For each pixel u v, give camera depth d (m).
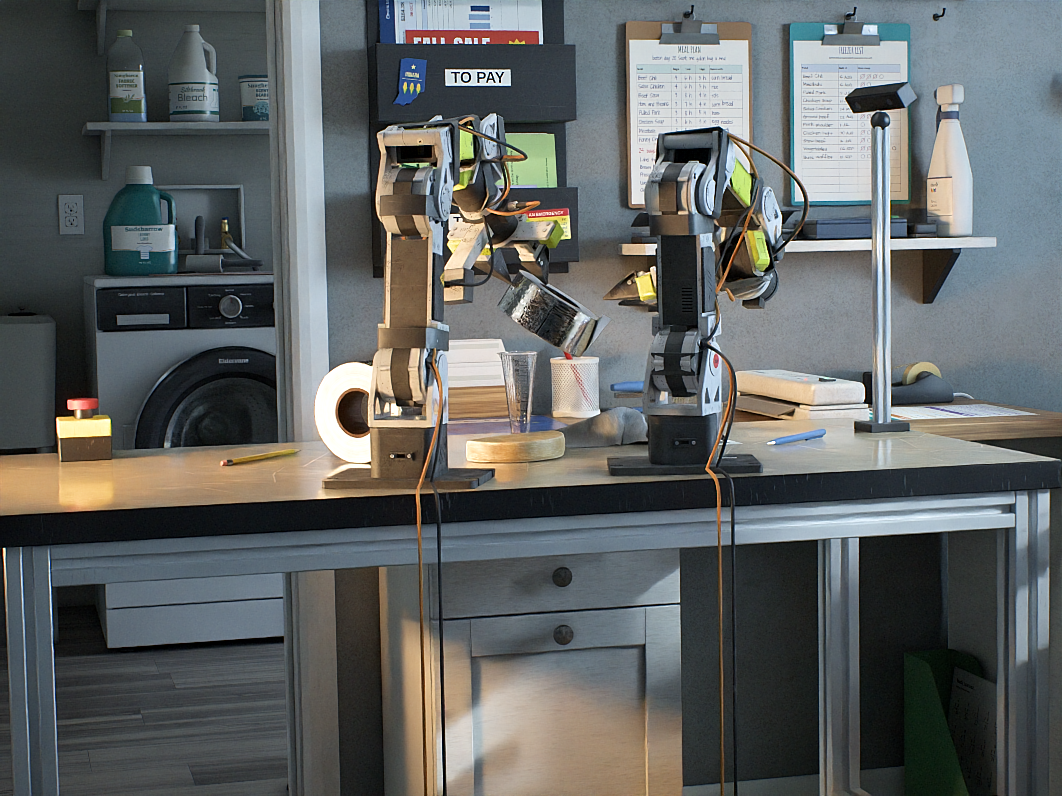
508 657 3.022
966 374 3.658
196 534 2.187
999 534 2.494
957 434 3.150
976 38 3.614
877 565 3.641
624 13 3.443
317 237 3.322
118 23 5.865
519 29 3.388
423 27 3.347
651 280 2.541
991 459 2.471
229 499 2.227
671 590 3.073
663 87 3.457
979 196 3.638
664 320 2.432
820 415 3.121
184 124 5.640
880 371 2.835
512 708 3.029
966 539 3.577
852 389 3.131
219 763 4.122
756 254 2.518
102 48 5.810
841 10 3.544
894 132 3.573
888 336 2.835
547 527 2.300
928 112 3.600
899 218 3.468
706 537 2.351
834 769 3.034
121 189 5.505
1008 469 2.435
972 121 3.624
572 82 3.351
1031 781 2.498
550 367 3.456
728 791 3.586
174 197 5.931
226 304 5.191
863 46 3.546
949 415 3.283
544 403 3.458
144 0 5.628
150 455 2.701
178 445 5.737
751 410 3.266
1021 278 3.672
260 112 5.777
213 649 5.273
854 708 3.035
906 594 3.660
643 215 3.391
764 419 3.277
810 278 3.566
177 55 5.726
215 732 4.382
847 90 3.544
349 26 3.324
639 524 2.328
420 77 3.282
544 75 3.338
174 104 5.728
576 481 2.330
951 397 3.523
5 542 2.135
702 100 3.477
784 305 3.557
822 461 2.484
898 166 3.580
